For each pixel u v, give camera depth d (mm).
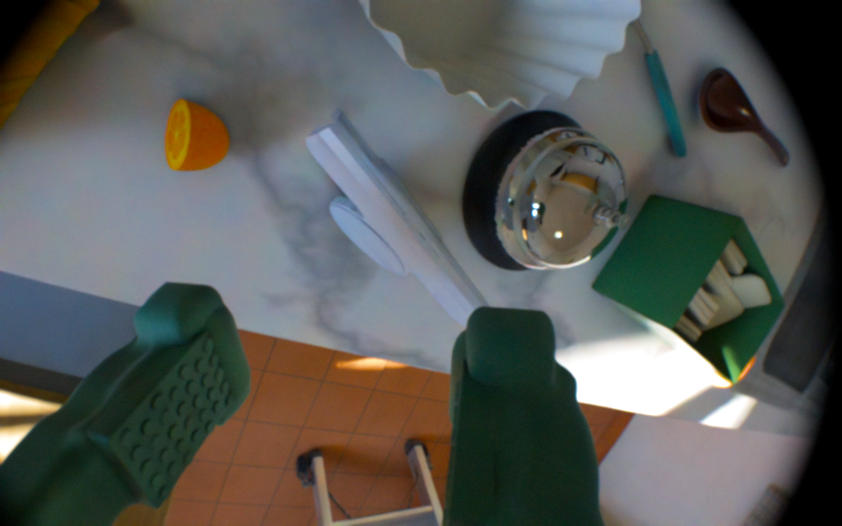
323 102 158
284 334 195
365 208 132
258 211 167
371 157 112
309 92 155
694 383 368
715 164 252
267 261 177
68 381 303
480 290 225
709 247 198
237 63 142
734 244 213
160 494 70
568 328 264
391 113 169
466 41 166
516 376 64
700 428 1681
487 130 187
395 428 1525
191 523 1388
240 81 145
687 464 1685
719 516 1489
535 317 68
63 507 54
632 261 235
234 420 1268
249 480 1392
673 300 206
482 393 64
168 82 137
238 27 137
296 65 149
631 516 1835
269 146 158
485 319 69
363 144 110
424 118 175
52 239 143
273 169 163
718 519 1488
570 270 243
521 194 171
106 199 145
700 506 1575
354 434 1467
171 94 139
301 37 145
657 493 1763
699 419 410
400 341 221
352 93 160
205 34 134
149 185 149
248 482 1394
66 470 56
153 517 347
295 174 166
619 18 129
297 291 188
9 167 127
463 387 65
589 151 163
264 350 1202
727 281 226
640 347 305
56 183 136
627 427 1996
